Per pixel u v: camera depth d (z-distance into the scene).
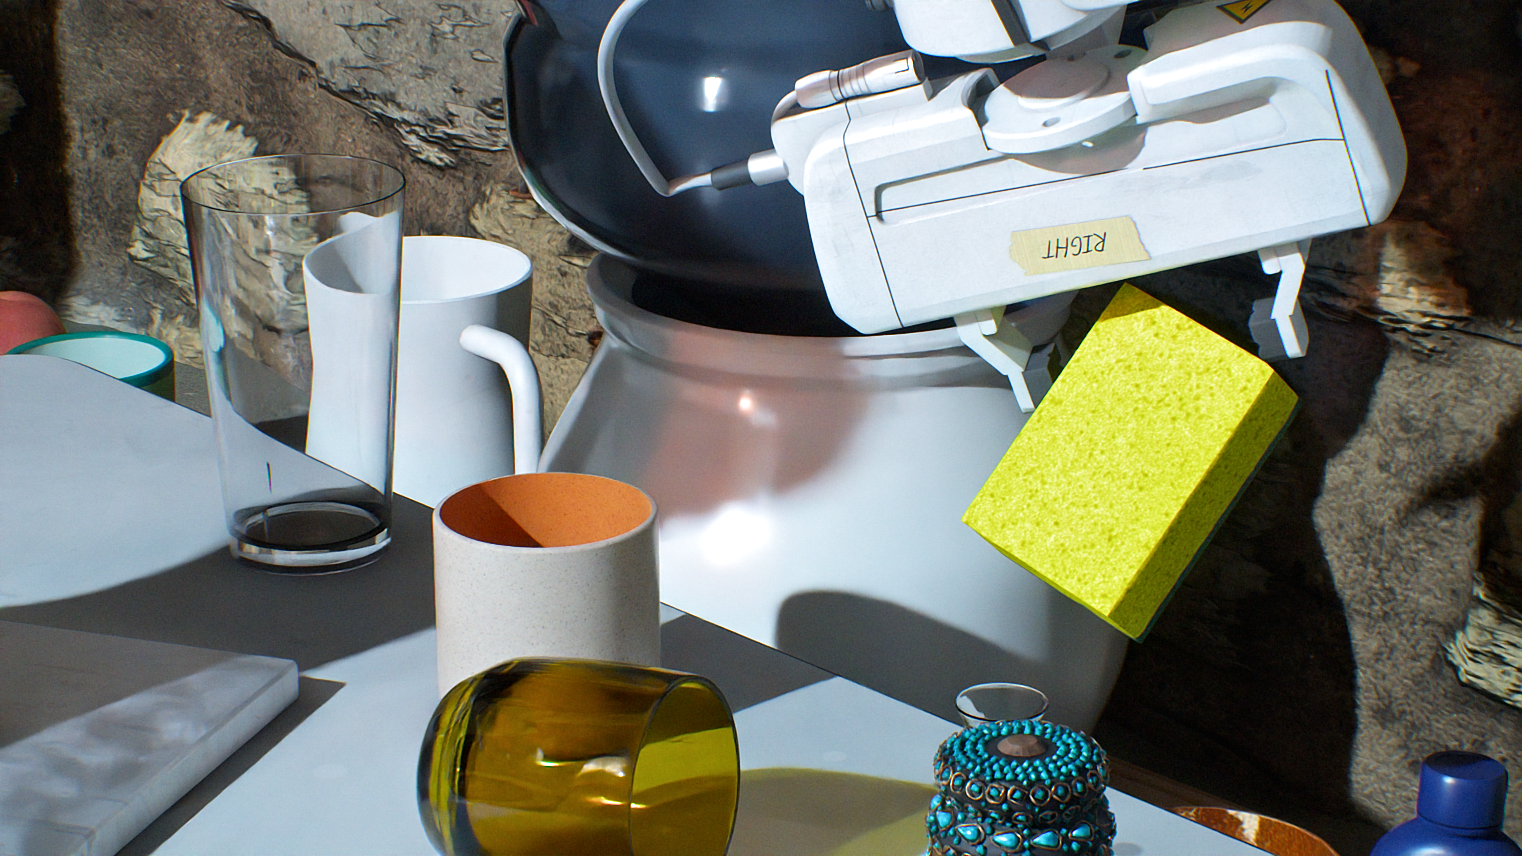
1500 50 1.572
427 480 1.784
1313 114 1.236
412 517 1.581
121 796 1.287
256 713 1.369
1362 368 1.664
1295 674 1.732
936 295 1.306
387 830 1.298
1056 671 1.558
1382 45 1.614
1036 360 1.328
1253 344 1.712
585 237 2.025
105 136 2.380
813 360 1.508
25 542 1.557
